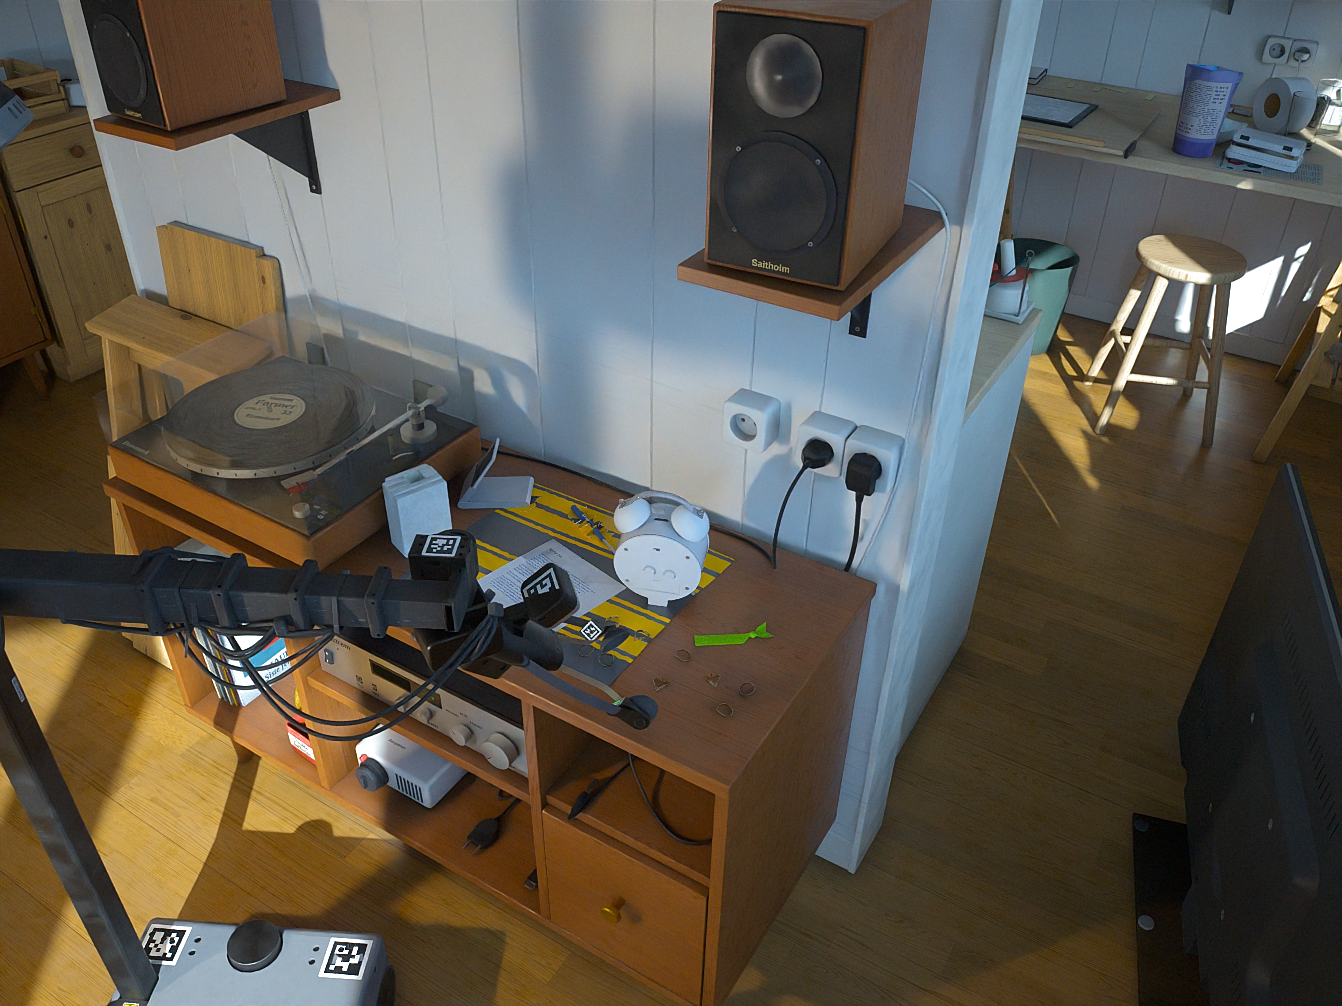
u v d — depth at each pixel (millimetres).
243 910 1711
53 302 2932
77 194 2893
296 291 1829
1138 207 3315
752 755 1189
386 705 1547
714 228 1001
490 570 1443
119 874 1760
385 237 1649
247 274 1837
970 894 1758
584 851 1390
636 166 1347
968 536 1921
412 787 1680
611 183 1380
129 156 1896
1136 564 2482
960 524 1818
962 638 2240
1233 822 1546
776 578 1440
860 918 1720
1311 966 1233
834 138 906
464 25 1379
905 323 1258
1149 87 3135
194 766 1951
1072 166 3360
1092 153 2643
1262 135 2560
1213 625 2311
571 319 1530
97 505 2611
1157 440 2933
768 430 1399
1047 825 1873
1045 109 2829
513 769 1442
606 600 1396
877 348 1293
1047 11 3180
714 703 1251
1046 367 3270
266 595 937
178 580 943
